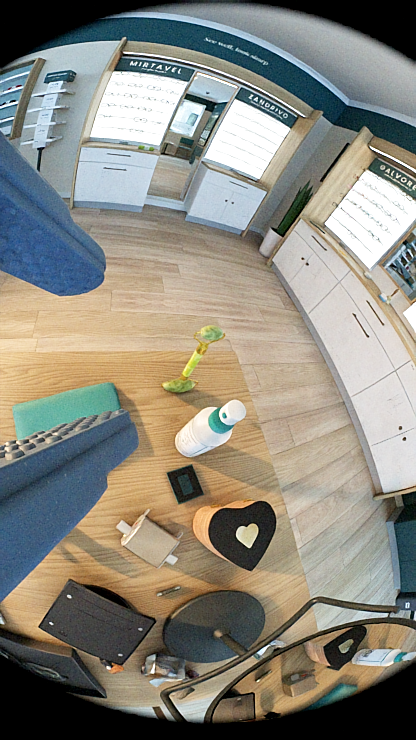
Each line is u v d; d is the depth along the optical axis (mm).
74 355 291
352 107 1071
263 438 346
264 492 295
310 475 1197
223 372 385
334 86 845
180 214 2418
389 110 673
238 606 169
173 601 163
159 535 192
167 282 1597
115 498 219
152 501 235
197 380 356
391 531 1112
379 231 1460
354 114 1119
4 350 845
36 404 219
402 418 1184
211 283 1805
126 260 1560
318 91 1011
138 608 143
